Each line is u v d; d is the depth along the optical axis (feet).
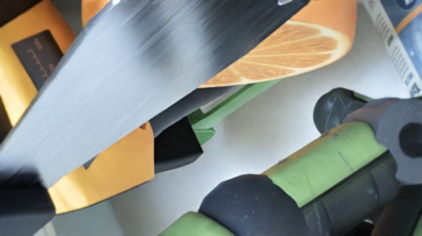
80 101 0.528
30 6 0.970
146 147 1.082
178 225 0.481
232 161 1.827
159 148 1.411
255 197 0.478
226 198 0.483
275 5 0.538
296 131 1.758
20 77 0.940
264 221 0.472
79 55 0.475
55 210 0.623
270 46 0.959
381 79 1.676
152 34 0.495
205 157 1.861
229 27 0.535
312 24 0.884
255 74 1.086
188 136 1.454
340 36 0.939
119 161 1.032
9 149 0.540
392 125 0.514
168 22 0.491
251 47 0.580
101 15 0.450
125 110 0.573
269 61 1.025
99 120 0.567
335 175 0.497
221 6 0.505
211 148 1.855
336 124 0.690
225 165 1.835
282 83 1.783
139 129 1.079
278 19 0.560
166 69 0.546
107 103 0.549
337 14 0.903
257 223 0.471
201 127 1.563
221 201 0.483
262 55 0.995
